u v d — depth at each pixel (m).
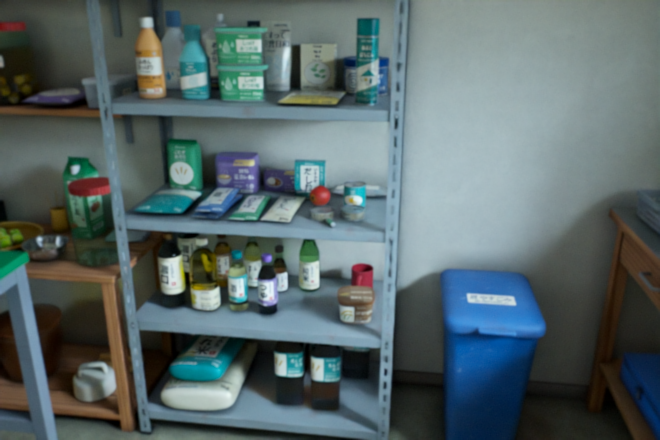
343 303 1.945
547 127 2.017
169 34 1.961
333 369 2.053
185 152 2.084
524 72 1.967
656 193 1.956
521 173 2.082
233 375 2.173
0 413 1.911
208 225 1.834
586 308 2.220
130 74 2.118
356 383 2.273
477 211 2.150
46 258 2.016
